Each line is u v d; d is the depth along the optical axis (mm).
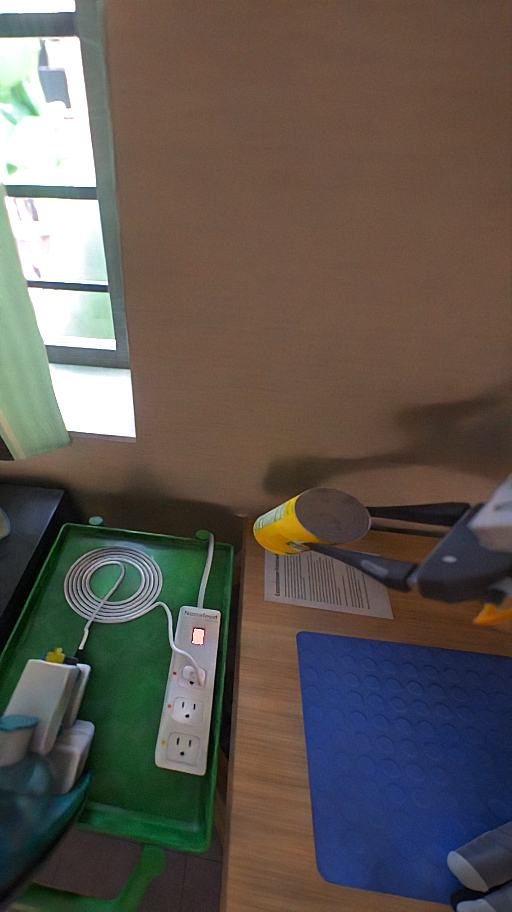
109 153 268
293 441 360
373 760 341
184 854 760
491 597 189
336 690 380
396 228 173
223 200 173
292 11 119
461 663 397
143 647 407
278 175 160
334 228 177
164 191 173
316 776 333
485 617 177
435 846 302
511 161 145
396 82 130
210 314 234
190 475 472
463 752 344
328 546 284
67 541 502
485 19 115
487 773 334
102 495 600
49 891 269
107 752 343
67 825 243
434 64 125
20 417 349
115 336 438
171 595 449
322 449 365
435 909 281
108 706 369
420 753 344
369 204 165
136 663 396
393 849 301
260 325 236
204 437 378
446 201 160
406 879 290
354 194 163
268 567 479
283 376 277
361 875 291
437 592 209
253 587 460
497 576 193
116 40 130
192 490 520
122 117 150
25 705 258
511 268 181
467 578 196
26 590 657
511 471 351
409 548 499
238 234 186
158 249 199
